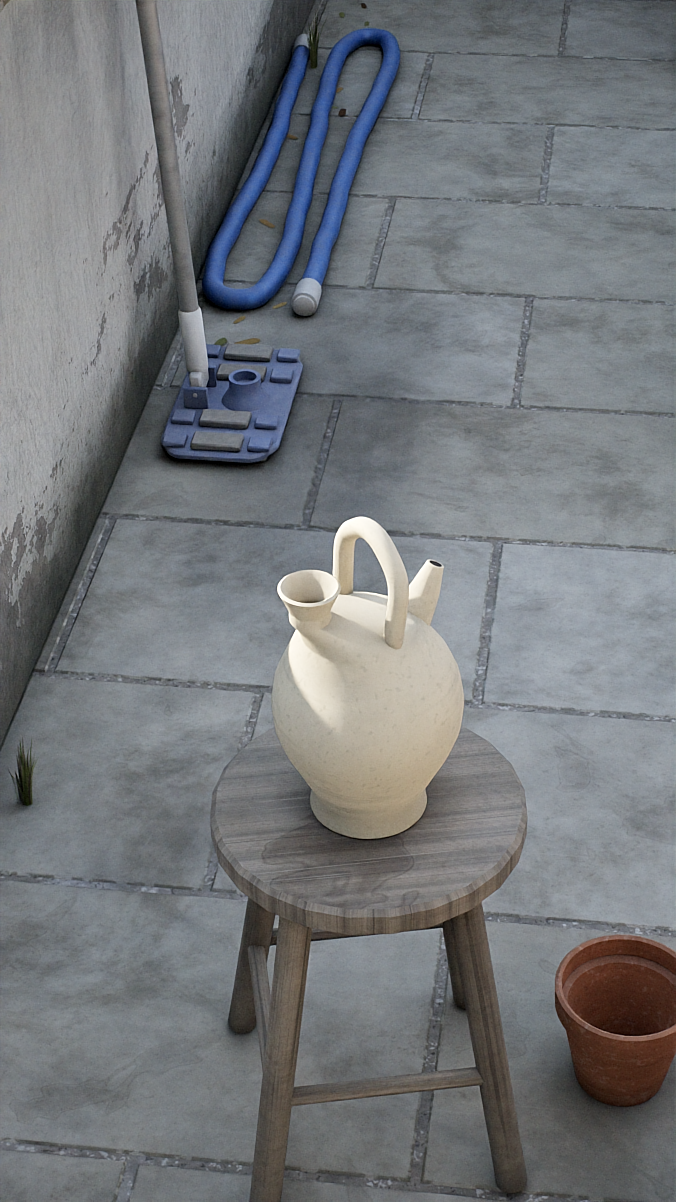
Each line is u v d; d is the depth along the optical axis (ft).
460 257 12.360
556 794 8.342
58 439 9.225
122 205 10.144
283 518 10.042
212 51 12.136
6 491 8.457
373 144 13.769
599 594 9.482
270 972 7.554
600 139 13.783
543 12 15.800
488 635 9.249
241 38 13.040
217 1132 6.950
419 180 13.281
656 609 9.379
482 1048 6.407
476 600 9.457
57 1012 7.407
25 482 8.733
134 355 10.625
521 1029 7.309
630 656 9.092
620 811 8.252
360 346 11.465
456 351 11.403
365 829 6.086
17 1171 6.828
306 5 15.637
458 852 6.053
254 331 11.628
